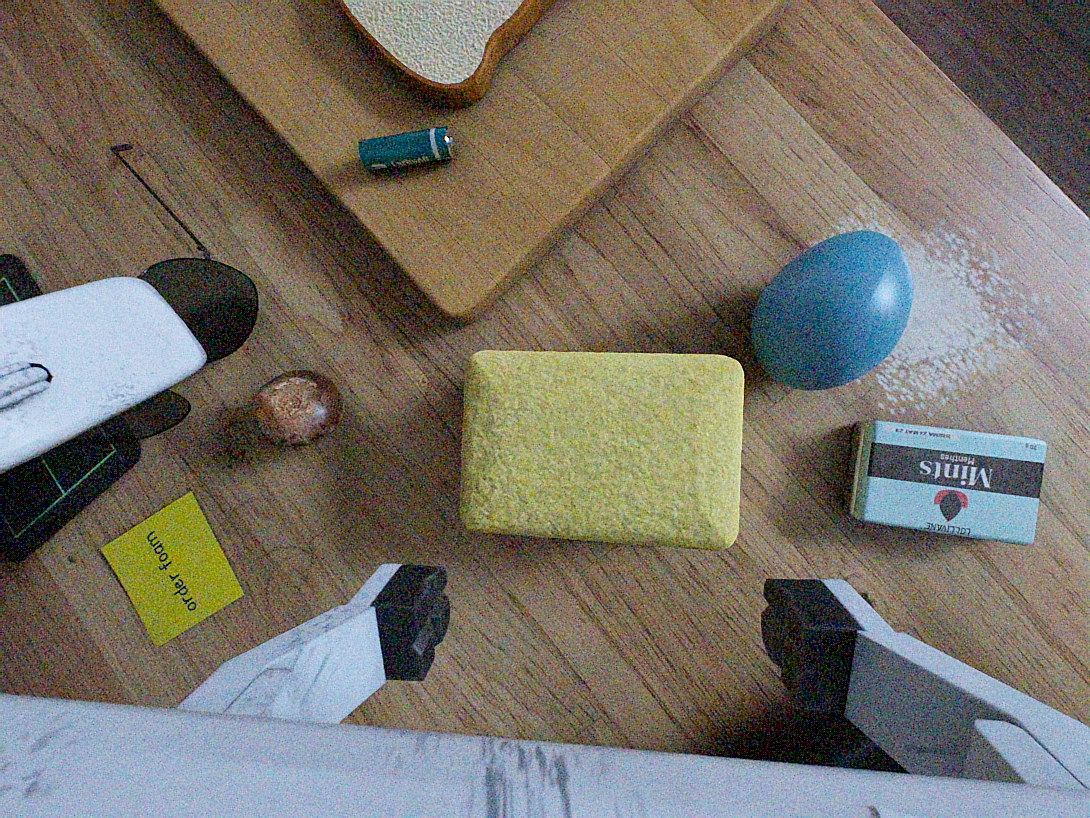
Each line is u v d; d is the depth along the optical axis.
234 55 0.245
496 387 0.191
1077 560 0.206
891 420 0.218
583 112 0.218
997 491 0.195
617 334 0.236
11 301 0.288
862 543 0.219
